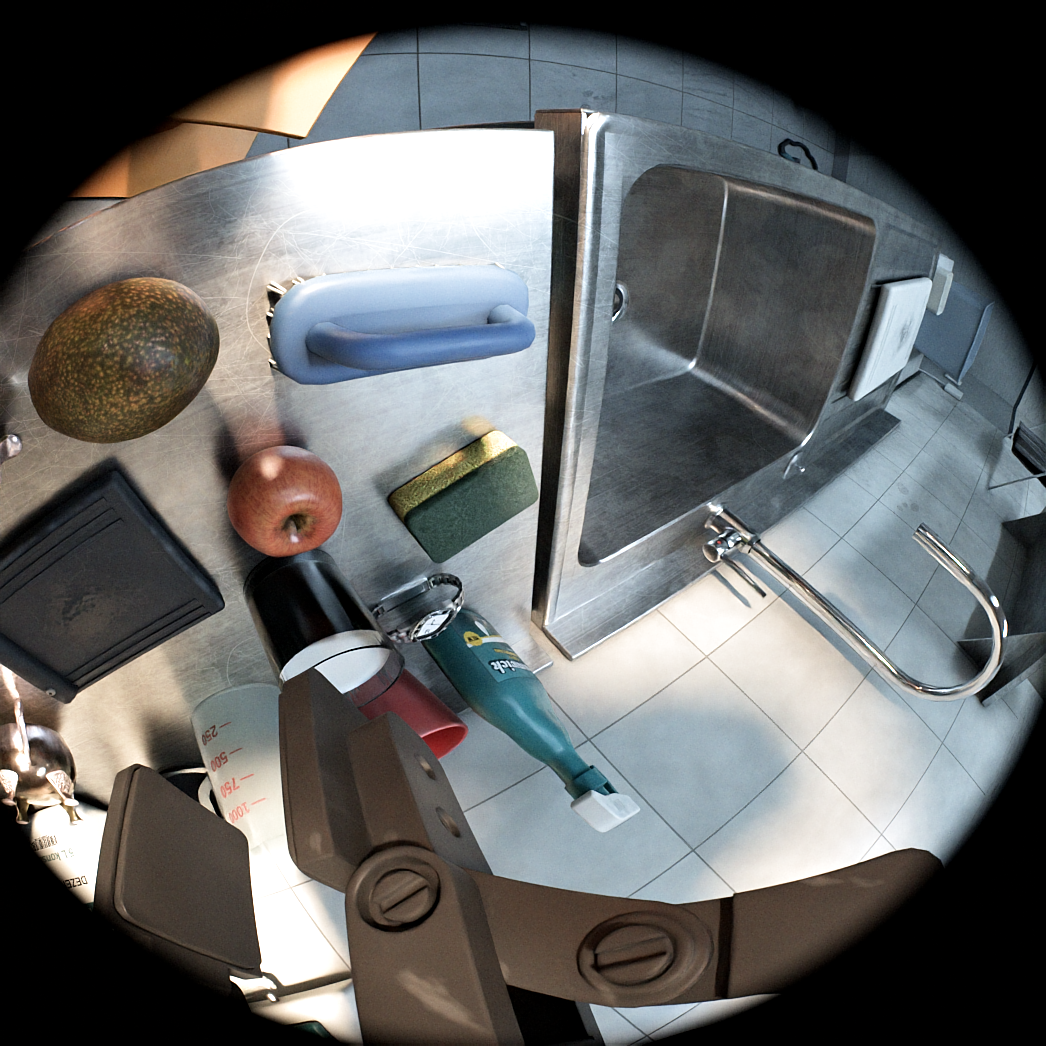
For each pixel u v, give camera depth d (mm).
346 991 275
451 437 342
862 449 937
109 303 118
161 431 217
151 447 219
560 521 494
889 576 710
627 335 771
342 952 366
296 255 196
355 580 388
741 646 640
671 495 697
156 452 223
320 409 269
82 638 240
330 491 254
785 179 306
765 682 599
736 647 639
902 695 555
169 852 57
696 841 460
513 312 234
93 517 205
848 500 842
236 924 55
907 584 695
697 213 636
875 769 484
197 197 144
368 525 356
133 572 242
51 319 138
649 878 434
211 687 372
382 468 327
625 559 653
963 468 944
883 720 533
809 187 327
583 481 471
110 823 53
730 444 781
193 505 259
